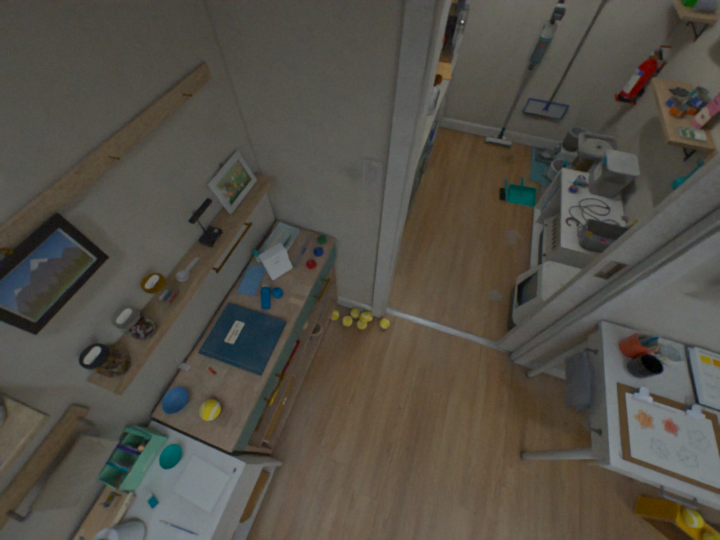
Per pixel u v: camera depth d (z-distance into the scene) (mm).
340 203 1322
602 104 2615
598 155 2160
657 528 1521
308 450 1703
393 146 988
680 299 1112
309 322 1722
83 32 610
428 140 2209
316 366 1940
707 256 924
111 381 835
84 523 943
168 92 808
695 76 1782
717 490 1009
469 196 2717
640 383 1188
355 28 771
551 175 2774
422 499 1592
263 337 1234
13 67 532
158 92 793
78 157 665
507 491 1612
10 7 508
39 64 562
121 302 870
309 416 1791
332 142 1077
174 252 1004
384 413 1802
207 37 885
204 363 1197
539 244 2383
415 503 1583
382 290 1783
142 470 1002
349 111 960
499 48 2547
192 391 1143
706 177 811
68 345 763
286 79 945
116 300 853
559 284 1799
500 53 2572
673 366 1223
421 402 1835
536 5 2268
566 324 1468
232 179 1135
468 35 2548
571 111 2734
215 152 1048
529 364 1909
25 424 593
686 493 1014
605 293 1231
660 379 1197
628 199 2053
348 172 1164
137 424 1073
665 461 1050
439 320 2107
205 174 1034
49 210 632
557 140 2967
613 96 2546
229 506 1020
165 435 1085
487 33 2495
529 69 2531
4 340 634
